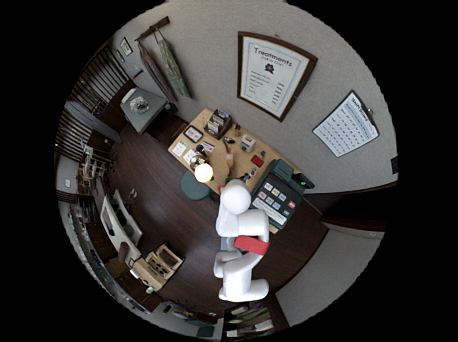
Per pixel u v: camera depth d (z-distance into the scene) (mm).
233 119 814
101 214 914
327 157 415
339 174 398
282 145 669
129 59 523
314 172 604
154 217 1440
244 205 227
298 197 559
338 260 434
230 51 287
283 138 605
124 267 912
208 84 591
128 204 1416
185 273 1164
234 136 827
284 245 1224
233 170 745
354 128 172
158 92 1250
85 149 763
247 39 191
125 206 1352
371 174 152
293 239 1232
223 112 739
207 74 502
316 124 343
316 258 903
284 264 1117
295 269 1041
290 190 574
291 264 1094
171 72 510
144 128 1153
